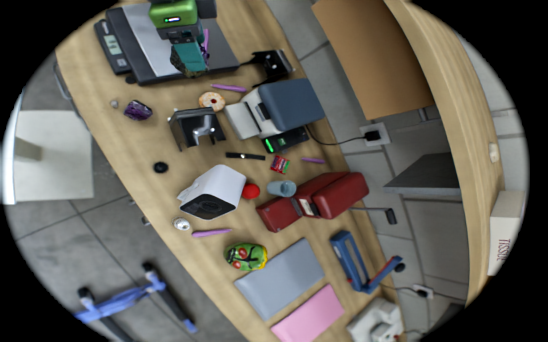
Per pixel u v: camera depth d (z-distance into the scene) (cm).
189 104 61.5
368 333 94.0
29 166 102.1
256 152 71.8
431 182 41.6
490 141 38.7
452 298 74.3
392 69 44.1
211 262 62.5
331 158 86.1
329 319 83.6
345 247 84.8
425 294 82.4
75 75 47.0
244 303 66.8
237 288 66.0
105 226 121.7
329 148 84.2
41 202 105.5
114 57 48.9
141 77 51.5
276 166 75.0
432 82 28.3
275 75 66.3
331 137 80.6
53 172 108.6
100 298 115.6
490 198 36.4
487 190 35.0
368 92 50.9
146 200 54.9
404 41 41.0
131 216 129.4
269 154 74.3
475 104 34.5
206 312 148.0
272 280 70.7
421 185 42.0
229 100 67.9
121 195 127.3
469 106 31.9
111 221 123.6
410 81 43.5
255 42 73.7
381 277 78.0
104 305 109.1
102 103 50.4
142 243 131.4
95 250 117.8
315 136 85.5
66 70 45.8
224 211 50.7
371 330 95.2
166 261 137.7
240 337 159.5
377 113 52.2
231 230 66.1
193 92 62.2
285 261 73.6
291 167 78.8
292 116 62.0
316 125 82.8
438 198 63.7
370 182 80.8
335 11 44.7
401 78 44.0
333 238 85.8
